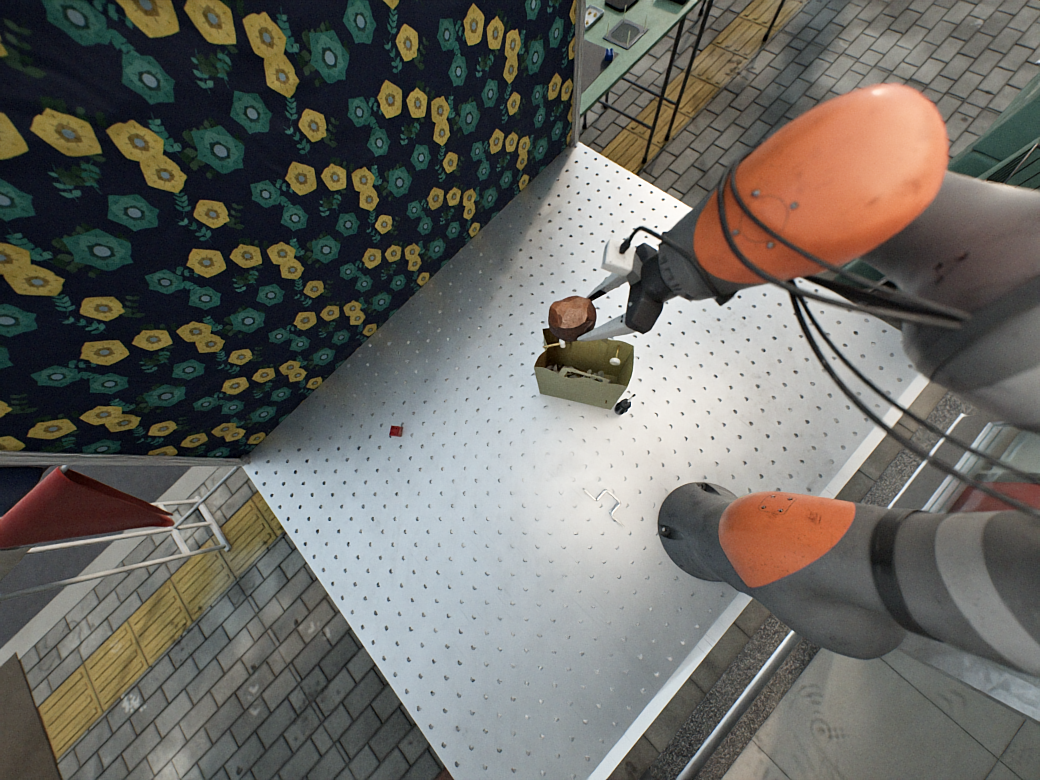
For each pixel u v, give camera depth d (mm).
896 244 291
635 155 2052
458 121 821
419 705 823
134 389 694
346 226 792
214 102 508
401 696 834
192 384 777
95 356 610
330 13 535
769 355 918
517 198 1168
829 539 389
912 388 852
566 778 749
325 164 672
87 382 628
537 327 1034
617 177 1132
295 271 775
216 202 588
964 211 251
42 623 1813
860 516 387
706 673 1362
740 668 1351
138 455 794
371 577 915
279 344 875
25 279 490
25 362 549
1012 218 219
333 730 1496
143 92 455
